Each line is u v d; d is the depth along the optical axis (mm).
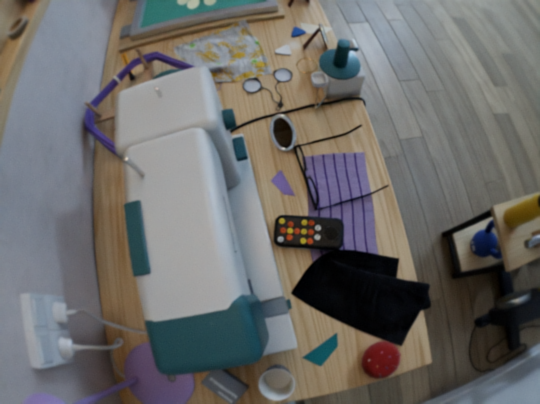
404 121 1508
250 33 764
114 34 800
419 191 1400
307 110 689
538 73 1641
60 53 531
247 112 692
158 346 278
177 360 274
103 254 606
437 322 1224
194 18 741
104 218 629
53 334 372
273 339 477
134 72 744
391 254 595
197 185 325
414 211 1374
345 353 543
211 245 307
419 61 1629
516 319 955
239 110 694
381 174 642
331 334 555
